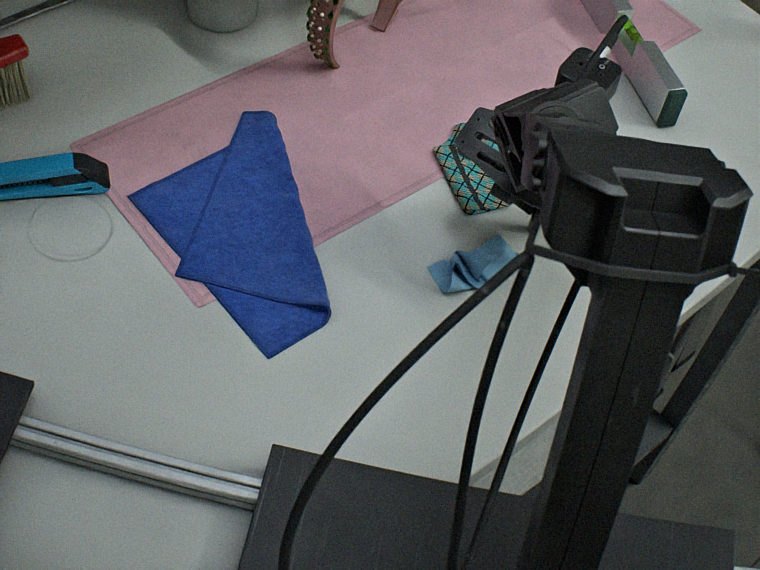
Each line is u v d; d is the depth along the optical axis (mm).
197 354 916
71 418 856
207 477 814
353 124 1136
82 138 1082
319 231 1028
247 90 1157
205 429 864
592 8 1303
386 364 929
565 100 759
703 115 1206
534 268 1022
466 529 793
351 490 809
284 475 813
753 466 1886
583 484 534
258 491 810
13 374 878
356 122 1139
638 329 503
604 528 544
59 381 879
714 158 545
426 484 819
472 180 1090
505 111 804
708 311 1893
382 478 819
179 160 1075
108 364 898
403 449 869
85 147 1073
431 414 896
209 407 879
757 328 2127
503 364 940
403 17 1273
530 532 560
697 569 778
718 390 2008
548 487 540
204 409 877
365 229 1037
